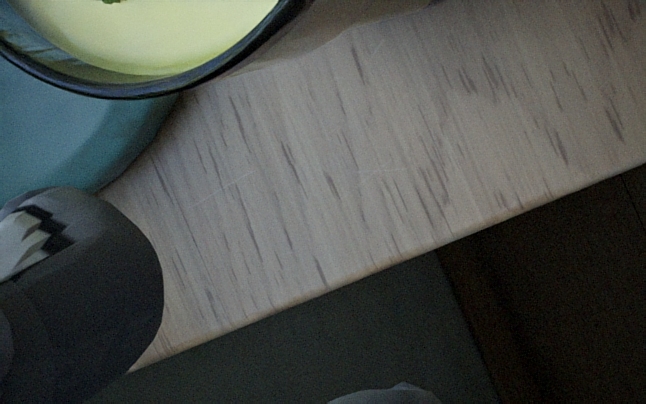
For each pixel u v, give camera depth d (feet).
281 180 1.090
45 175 1.104
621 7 0.948
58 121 1.086
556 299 3.475
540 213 3.452
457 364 3.141
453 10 1.002
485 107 1.004
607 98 0.964
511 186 1.007
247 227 1.112
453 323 3.223
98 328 0.297
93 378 0.301
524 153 0.998
